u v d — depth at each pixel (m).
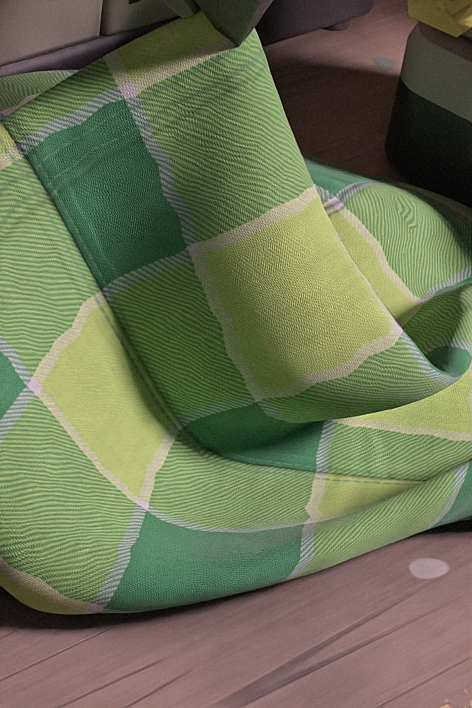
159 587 0.503
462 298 0.587
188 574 0.506
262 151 0.526
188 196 0.528
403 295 0.619
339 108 0.704
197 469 0.552
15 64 0.647
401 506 0.522
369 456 0.567
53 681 0.495
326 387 0.536
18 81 0.627
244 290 0.530
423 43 0.646
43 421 0.515
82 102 0.520
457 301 0.587
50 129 0.521
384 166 0.680
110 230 0.532
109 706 0.491
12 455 0.505
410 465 0.566
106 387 0.537
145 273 0.535
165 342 0.541
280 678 0.505
